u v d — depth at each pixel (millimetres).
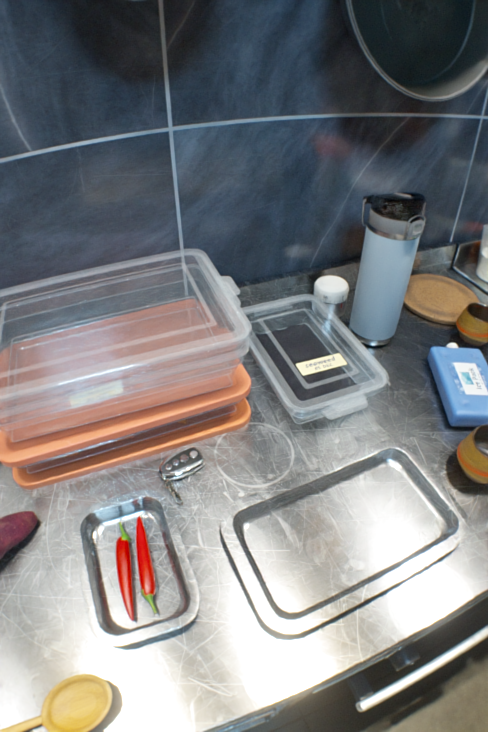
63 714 317
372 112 624
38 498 498
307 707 955
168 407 523
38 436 491
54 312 652
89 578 403
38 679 342
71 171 527
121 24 431
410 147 691
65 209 557
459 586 406
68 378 564
